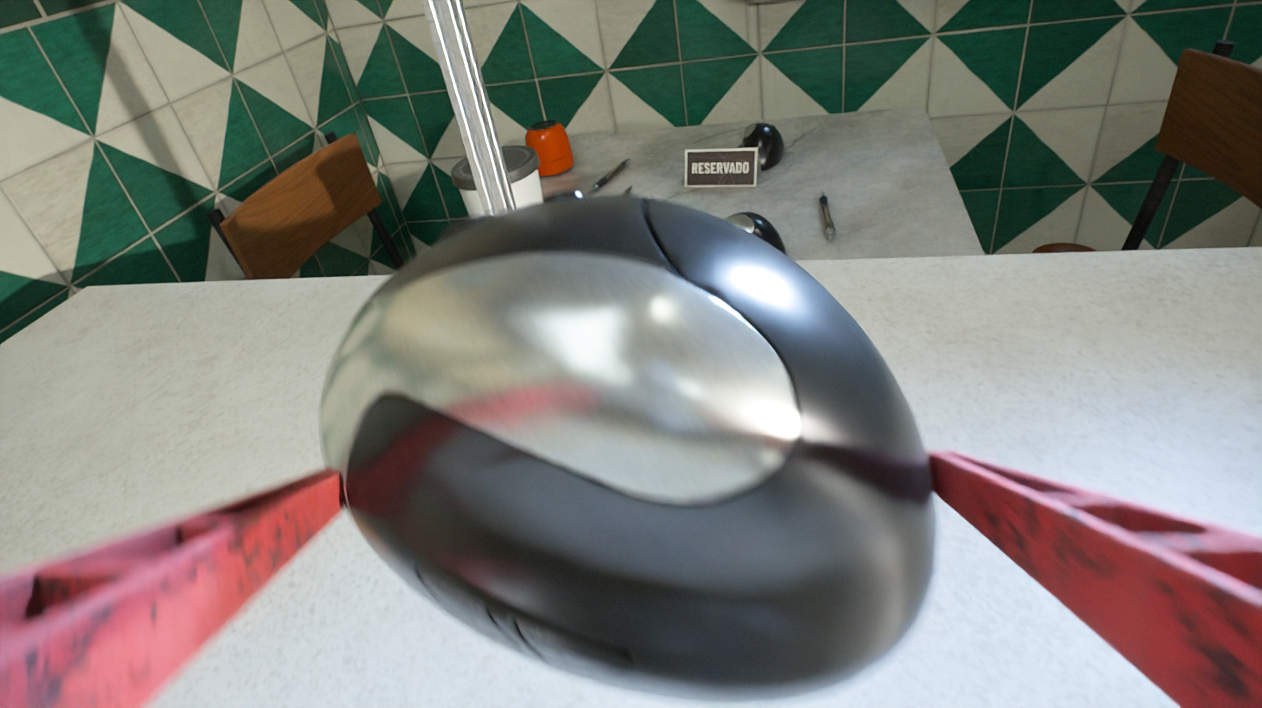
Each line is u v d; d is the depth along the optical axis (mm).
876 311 472
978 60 1199
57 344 646
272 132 1263
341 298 623
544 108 1431
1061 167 1273
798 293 93
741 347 83
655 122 1397
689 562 95
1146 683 254
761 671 96
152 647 68
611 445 83
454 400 91
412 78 1456
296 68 1322
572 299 85
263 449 461
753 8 1230
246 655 330
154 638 68
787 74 1285
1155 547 66
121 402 541
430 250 113
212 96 1133
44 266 880
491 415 89
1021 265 487
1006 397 386
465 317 91
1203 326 405
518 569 100
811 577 96
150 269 1026
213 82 1135
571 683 293
